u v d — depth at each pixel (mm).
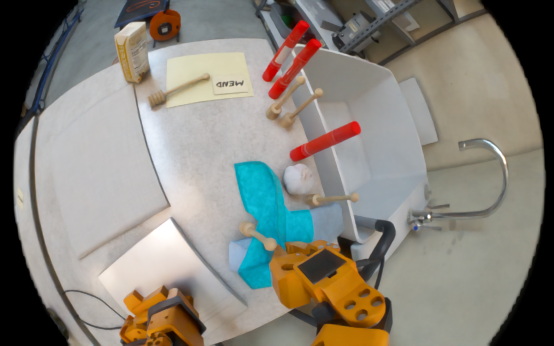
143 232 185
